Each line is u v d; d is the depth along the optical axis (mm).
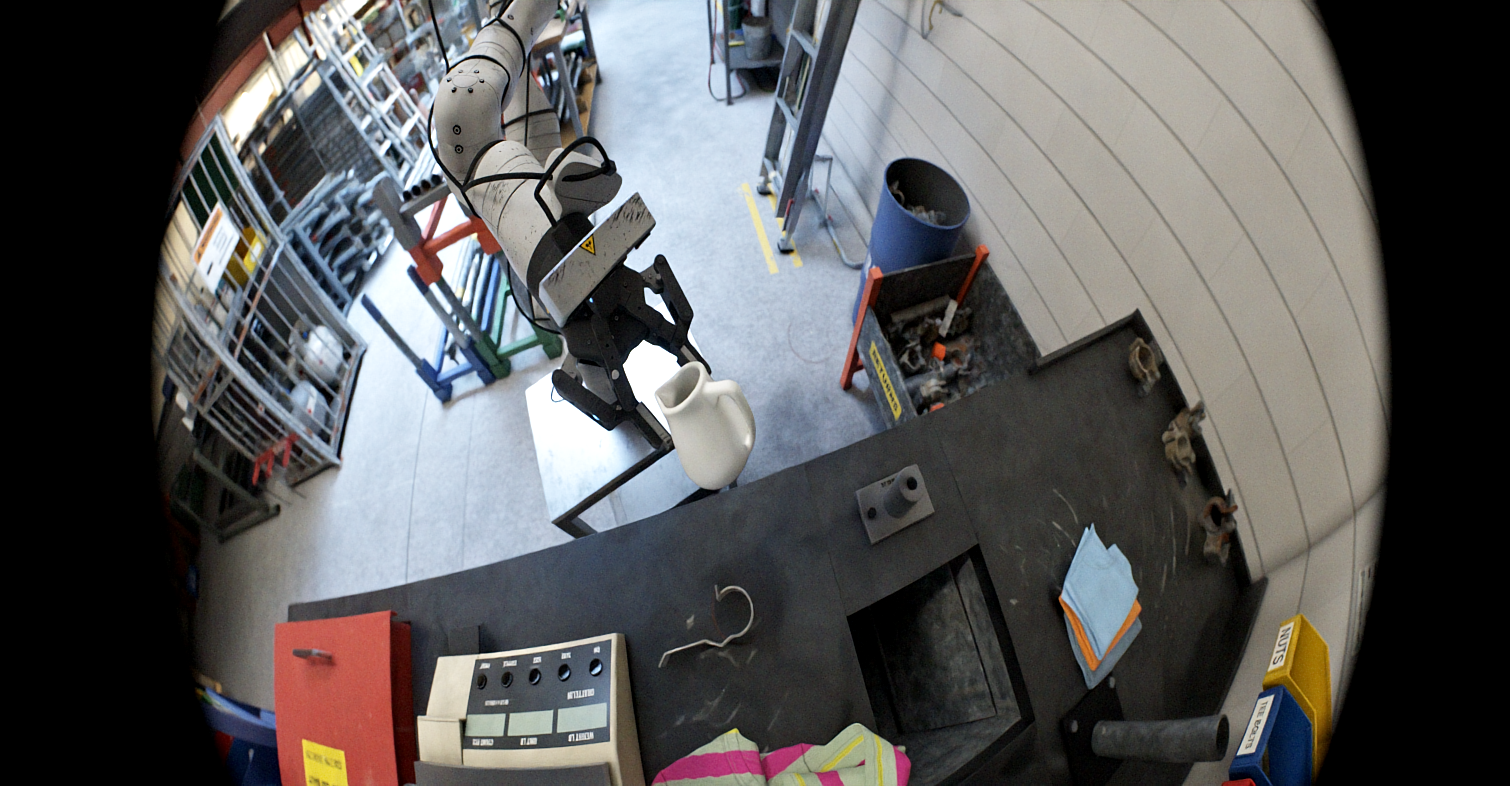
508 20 298
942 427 606
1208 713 284
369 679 327
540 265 252
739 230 2123
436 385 1508
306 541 1146
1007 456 583
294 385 1139
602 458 773
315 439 1195
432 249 1073
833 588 497
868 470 573
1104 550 494
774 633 471
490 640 435
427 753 281
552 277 202
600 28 4024
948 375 1269
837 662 455
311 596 1027
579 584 485
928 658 617
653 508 1185
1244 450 450
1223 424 512
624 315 290
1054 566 499
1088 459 579
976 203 1330
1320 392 221
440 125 226
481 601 458
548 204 256
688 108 2799
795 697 436
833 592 495
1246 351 430
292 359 1237
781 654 460
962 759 431
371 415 1539
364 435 1481
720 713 425
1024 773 370
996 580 496
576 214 271
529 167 260
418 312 1875
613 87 3064
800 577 504
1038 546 515
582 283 214
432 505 1363
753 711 427
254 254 721
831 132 2484
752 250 2052
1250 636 303
